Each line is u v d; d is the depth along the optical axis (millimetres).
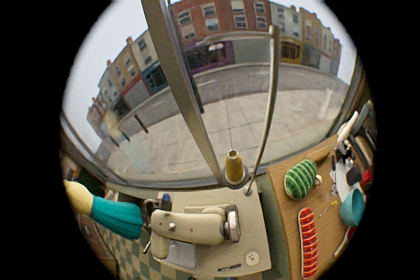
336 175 206
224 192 522
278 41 55
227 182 260
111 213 309
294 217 227
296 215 228
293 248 142
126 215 469
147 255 547
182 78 178
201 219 224
